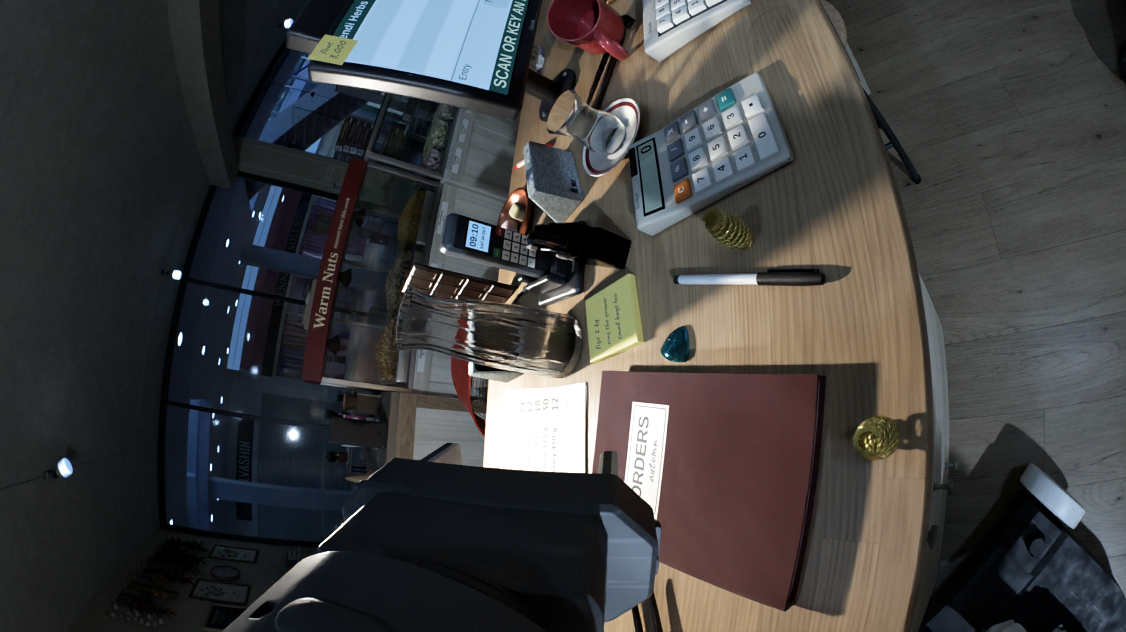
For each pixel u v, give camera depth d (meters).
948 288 0.776
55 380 1.031
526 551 0.100
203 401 6.731
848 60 0.256
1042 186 0.538
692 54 0.398
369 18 0.398
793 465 0.236
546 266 0.506
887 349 0.211
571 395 0.475
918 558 0.163
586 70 0.600
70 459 1.129
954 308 0.758
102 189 1.331
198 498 6.186
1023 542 0.391
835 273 0.249
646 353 0.391
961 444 0.688
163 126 1.923
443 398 1.632
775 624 0.225
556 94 0.645
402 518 0.111
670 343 0.359
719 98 0.335
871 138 0.229
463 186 1.846
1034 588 0.343
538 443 0.516
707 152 0.343
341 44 0.376
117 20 0.757
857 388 0.224
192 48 1.636
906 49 0.849
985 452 0.629
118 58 0.959
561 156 0.562
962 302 0.740
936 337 0.528
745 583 0.240
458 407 1.666
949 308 0.770
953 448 0.704
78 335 1.311
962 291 0.742
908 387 0.196
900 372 0.202
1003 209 0.644
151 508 2.452
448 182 1.808
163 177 2.236
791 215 0.283
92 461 1.425
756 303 0.300
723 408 0.291
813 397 0.234
